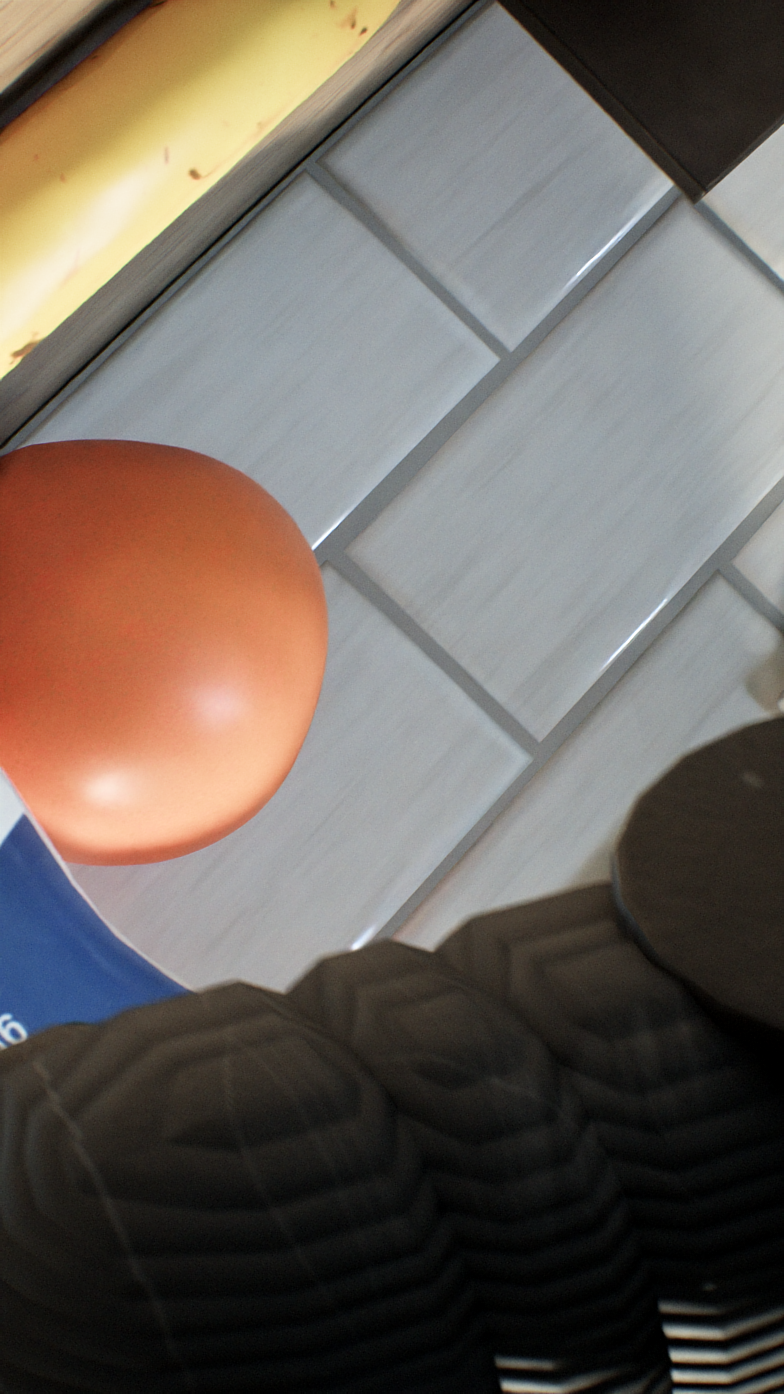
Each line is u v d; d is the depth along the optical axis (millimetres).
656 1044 52
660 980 53
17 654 581
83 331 651
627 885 56
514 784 717
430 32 738
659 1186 50
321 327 726
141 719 584
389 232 738
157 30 372
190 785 594
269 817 696
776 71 607
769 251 767
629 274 753
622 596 734
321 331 726
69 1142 50
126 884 683
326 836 699
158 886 685
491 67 755
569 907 57
